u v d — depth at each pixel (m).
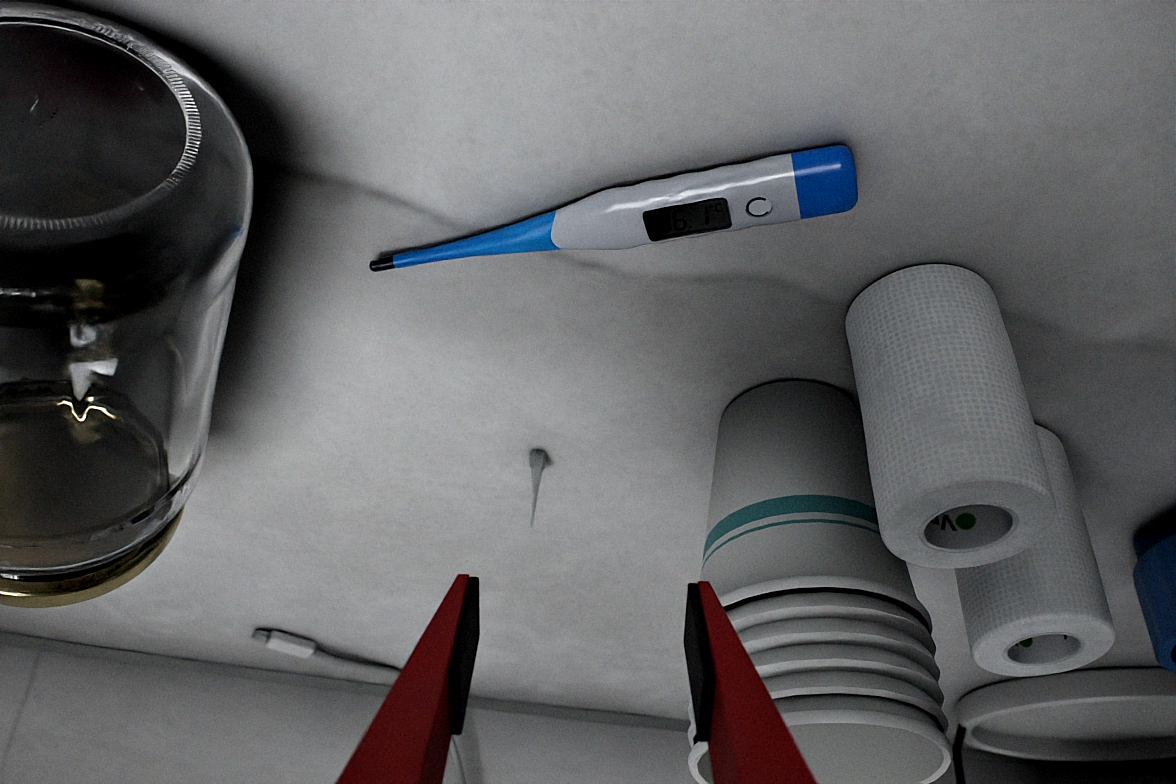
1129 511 0.380
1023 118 0.243
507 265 0.290
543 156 0.258
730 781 0.150
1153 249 0.274
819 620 0.260
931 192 0.263
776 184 0.249
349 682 0.536
